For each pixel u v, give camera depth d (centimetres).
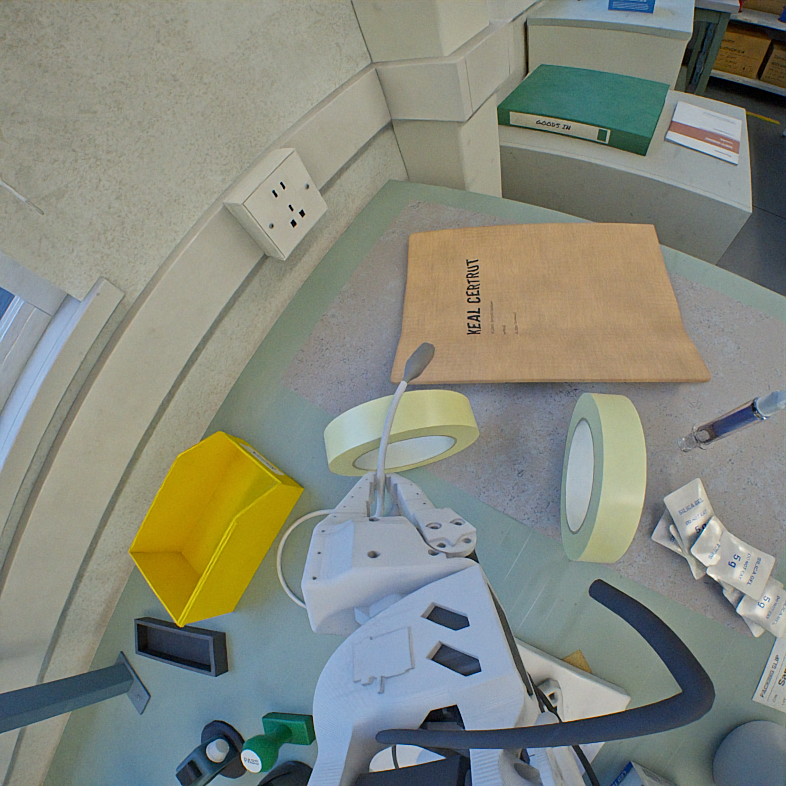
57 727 29.6
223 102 24.4
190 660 28.4
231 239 31.0
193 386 37.3
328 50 29.2
